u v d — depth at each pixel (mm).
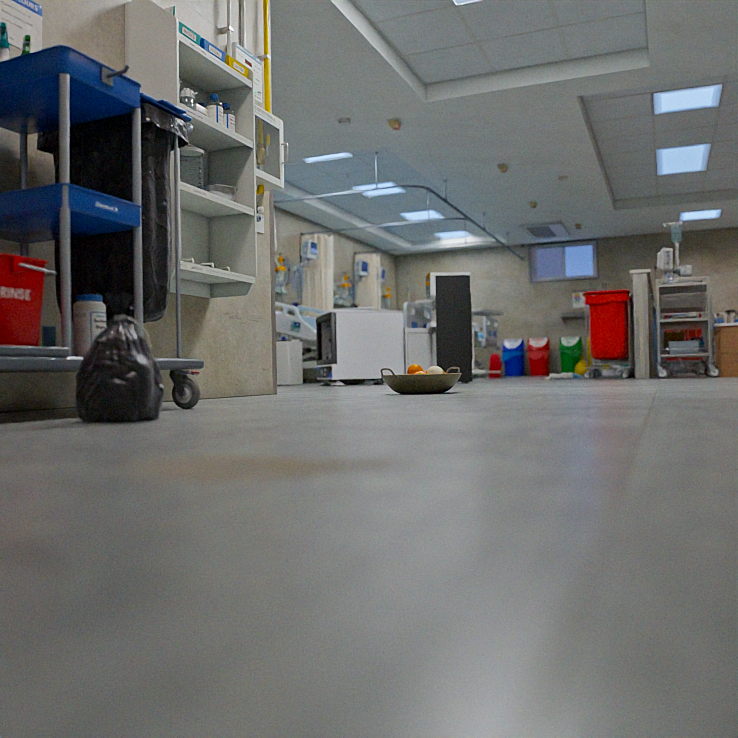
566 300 12863
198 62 3034
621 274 12499
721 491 566
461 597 317
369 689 225
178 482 687
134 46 2843
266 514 519
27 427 1545
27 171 2304
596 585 329
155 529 474
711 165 8681
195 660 251
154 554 406
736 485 592
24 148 2293
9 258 1704
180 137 2392
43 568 378
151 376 1684
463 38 5265
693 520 462
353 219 11064
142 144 2213
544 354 12647
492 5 4779
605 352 7289
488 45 5386
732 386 3493
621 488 595
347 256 11964
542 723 200
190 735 197
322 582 345
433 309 6551
